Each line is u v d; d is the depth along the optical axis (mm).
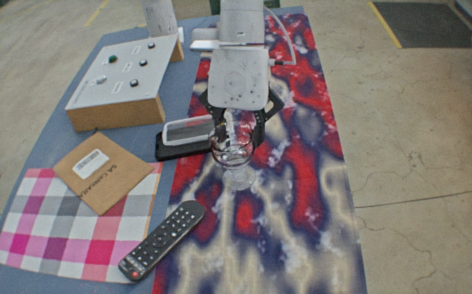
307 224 585
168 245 572
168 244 573
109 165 756
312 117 774
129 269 545
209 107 650
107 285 550
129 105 809
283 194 639
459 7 2850
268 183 662
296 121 773
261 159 709
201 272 549
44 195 723
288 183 655
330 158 682
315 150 703
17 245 626
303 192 635
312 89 846
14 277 567
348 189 622
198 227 614
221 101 621
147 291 536
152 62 909
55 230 647
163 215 646
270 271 534
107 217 658
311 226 581
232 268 547
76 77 1094
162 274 555
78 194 706
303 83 869
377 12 2961
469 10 2603
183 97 904
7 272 576
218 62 605
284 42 1028
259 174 681
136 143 804
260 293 509
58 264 586
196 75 967
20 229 657
